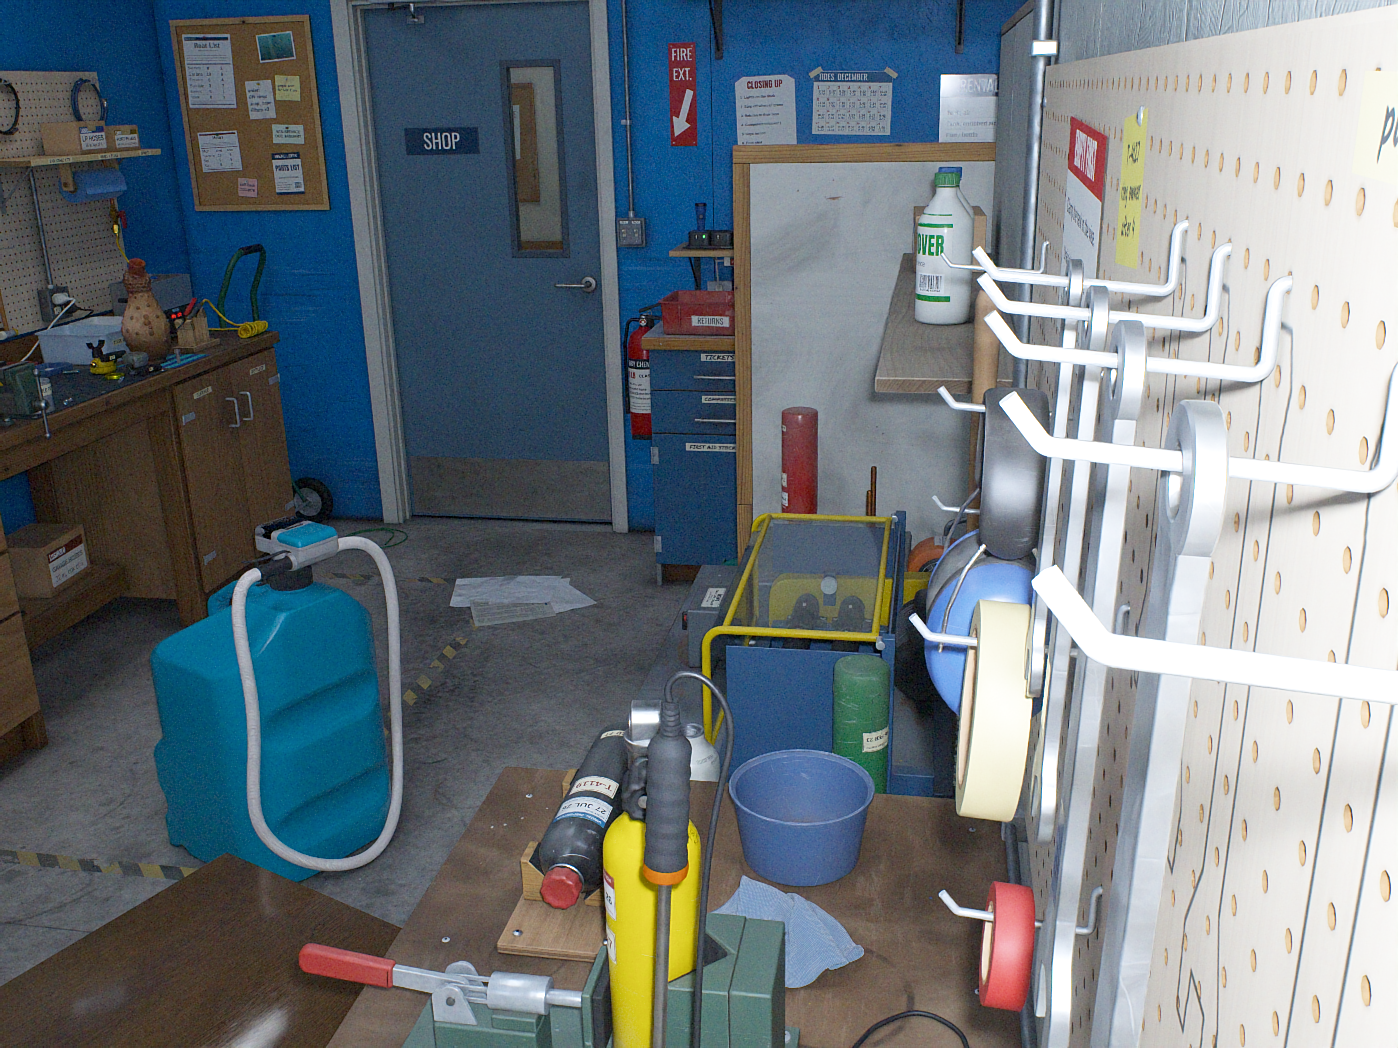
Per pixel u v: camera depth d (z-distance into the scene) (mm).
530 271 5041
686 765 809
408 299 5167
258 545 2798
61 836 3143
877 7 4440
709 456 4448
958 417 2899
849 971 1269
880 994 1236
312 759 2891
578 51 4739
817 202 2802
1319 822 295
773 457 3006
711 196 4749
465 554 5022
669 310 4339
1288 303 339
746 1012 1024
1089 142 788
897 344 1741
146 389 3944
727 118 4649
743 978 1036
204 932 2054
